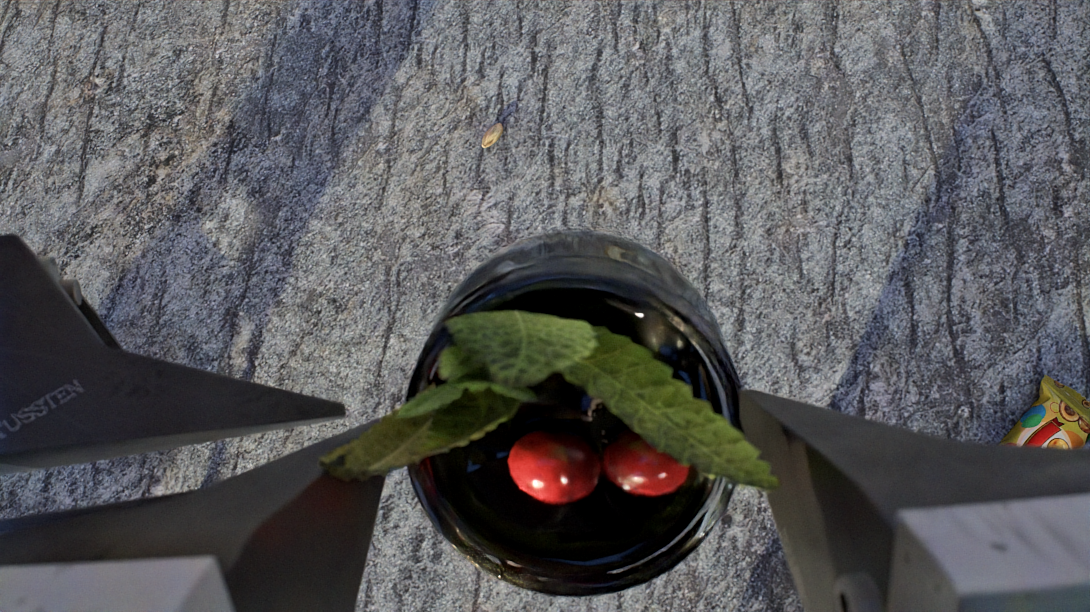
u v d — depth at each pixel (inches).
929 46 15.84
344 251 16.09
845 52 16.00
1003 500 2.63
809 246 15.09
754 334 14.79
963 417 14.01
